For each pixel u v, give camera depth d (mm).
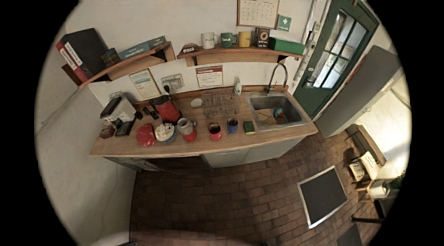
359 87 744
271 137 646
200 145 634
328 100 1256
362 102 740
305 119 726
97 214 461
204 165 913
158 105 584
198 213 1001
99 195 581
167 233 805
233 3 399
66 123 361
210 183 1248
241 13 436
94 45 299
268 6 389
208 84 874
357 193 772
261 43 522
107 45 401
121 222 692
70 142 394
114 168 902
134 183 1180
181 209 1022
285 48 490
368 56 488
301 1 335
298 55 513
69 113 388
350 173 1012
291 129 677
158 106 589
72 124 424
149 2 305
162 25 445
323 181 1064
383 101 662
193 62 691
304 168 1254
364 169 957
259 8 405
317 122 1707
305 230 719
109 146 623
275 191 1121
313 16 400
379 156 683
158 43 428
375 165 648
